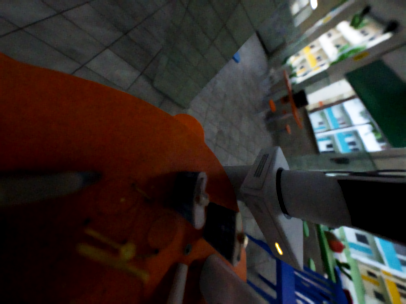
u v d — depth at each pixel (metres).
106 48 0.857
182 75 0.859
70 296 0.131
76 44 0.741
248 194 0.288
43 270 0.124
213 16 0.526
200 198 0.156
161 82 0.970
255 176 0.321
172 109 1.135
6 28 0.565
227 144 1.634
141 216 0.194
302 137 2.947
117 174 0.185
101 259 0.076
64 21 0.726
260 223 0.312
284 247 0.290
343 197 0.227
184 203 0.186
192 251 0.239
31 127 0.139
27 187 0.077
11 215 0.118
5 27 0.564
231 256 0.189
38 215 0.129
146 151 0.223
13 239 0.116
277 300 0.965
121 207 0.179
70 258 0.137
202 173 0.184
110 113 0.197
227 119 1.790
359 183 0.206
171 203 0.232
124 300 0.159
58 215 0.138
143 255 0.174
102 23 0.878
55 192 0.085
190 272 0.224
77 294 0.134
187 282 0.218
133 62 0.975
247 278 1.296
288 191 0.281
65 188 0.088
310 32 4.158
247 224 1.522
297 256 0.289
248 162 1.926
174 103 1.169
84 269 0.142
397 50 2.228
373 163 1.847
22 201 0.075
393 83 2.110
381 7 2.859
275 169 0.325
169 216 0.224
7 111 0.131
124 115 0.211
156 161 0.231
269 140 2.934
